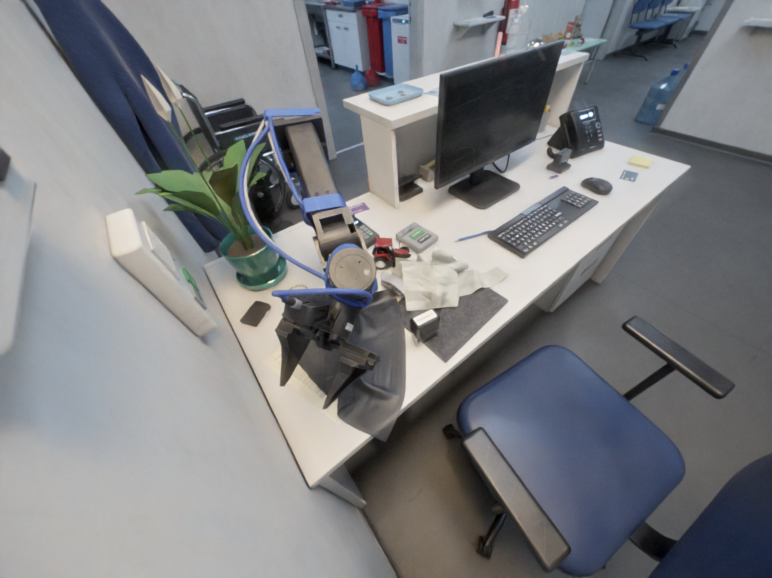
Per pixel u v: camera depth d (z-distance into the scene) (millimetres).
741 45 2390
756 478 526
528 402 856
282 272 857
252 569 219
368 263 385
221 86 2152
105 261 294
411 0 2695
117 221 353
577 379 896
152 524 157
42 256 204
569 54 1282
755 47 2343
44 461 124
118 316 254
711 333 1504
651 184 1125
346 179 2733
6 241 129
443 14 2890
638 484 717
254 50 2152
